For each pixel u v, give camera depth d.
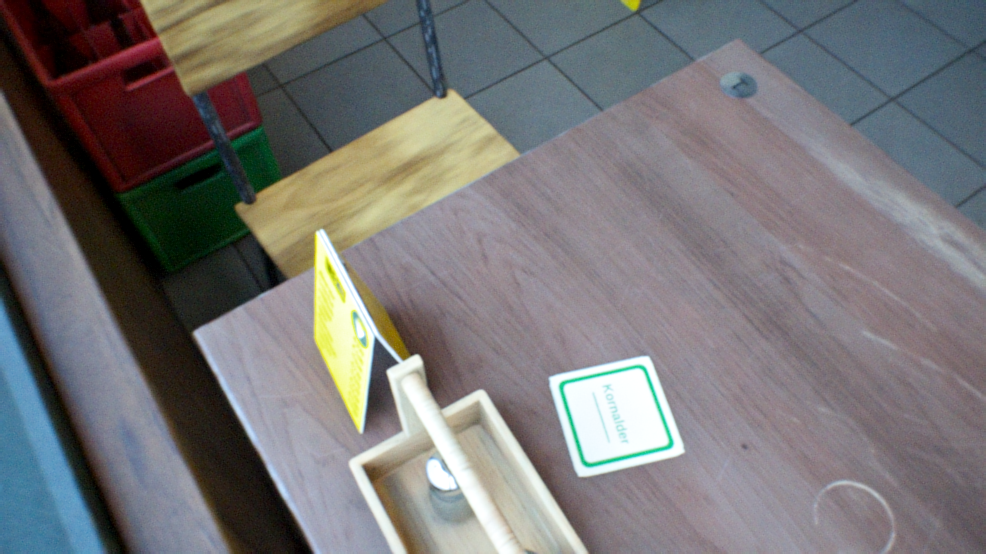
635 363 0.709
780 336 0.724
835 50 2.008
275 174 1.620
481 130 1.240
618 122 0.868
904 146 1.834
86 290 0.736
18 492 0.597
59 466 0.607
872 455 0.663
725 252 0.775
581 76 1.966
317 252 0.627
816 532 0.630
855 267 0.764
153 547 0.610
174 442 0.656
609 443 0.669
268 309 0.745
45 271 0.748
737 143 0.850
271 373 0.709
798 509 0.640
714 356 0.714
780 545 0.625
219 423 1.137
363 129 1.877
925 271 0.761
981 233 0.784
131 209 1.465
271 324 0.736
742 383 0.700
